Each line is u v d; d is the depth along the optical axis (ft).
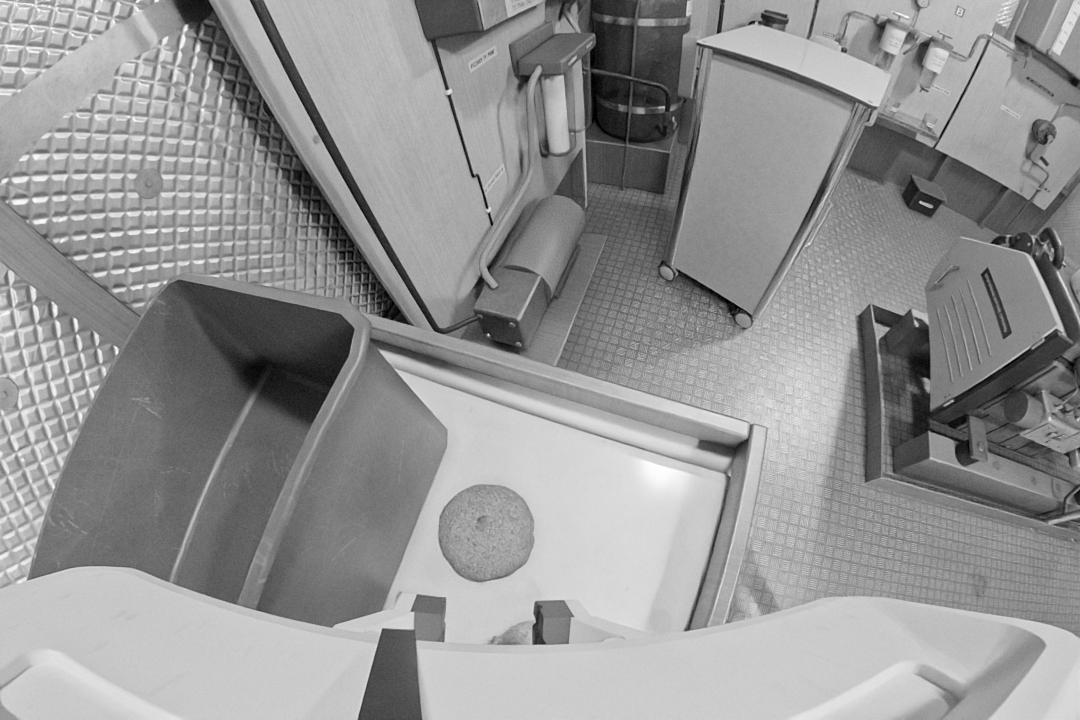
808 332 3.912
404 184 1.904
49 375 0.645
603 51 3.832
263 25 0.737
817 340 3.844
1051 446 1.490
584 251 3.399
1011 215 3.787
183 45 0.706
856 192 5.069
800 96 1.848
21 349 0.535
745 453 0.745
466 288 2.941
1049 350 1.238
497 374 0.979
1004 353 1.659
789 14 3.628
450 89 1.895
